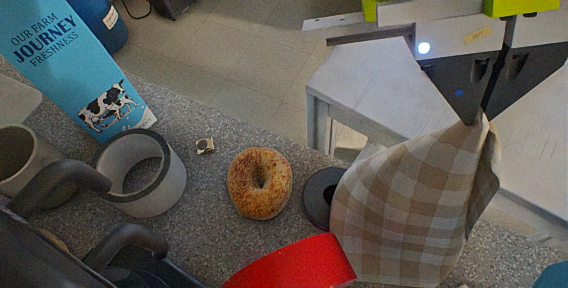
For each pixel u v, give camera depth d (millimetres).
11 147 464
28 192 203
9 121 554
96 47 397
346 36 201
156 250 356
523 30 176
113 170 476
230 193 467
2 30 339
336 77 521
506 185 436
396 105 495
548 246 434
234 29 1860
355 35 200
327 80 520
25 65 360
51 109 564
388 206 346
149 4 1978
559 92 491
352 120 522
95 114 449
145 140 470
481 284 419
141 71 1766
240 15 1904
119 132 498
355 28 192
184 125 537
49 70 375
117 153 472
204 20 1901
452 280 422
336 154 1509
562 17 172
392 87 509
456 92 211
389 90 507
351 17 200
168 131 534
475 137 237
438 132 274
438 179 283
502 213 1363
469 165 259
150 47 1834
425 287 419
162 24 1904
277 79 1701
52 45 369
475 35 179
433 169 280
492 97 214
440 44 184
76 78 400
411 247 396
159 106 555
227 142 521
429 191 298
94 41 393
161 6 1838
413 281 421
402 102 497
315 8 1898
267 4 1930
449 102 218
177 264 446
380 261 429
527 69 195
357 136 1542
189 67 1762
